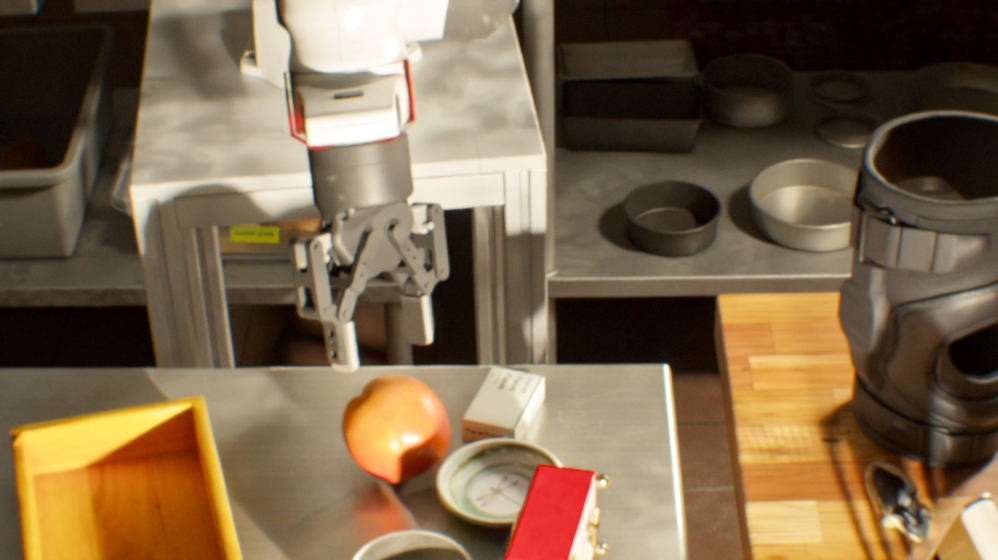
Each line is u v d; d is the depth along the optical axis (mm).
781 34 3941
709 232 2830
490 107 1869
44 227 2840
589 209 2947
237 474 1437
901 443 1398
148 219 1783
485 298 2364
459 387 1522
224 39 2007
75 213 2890
